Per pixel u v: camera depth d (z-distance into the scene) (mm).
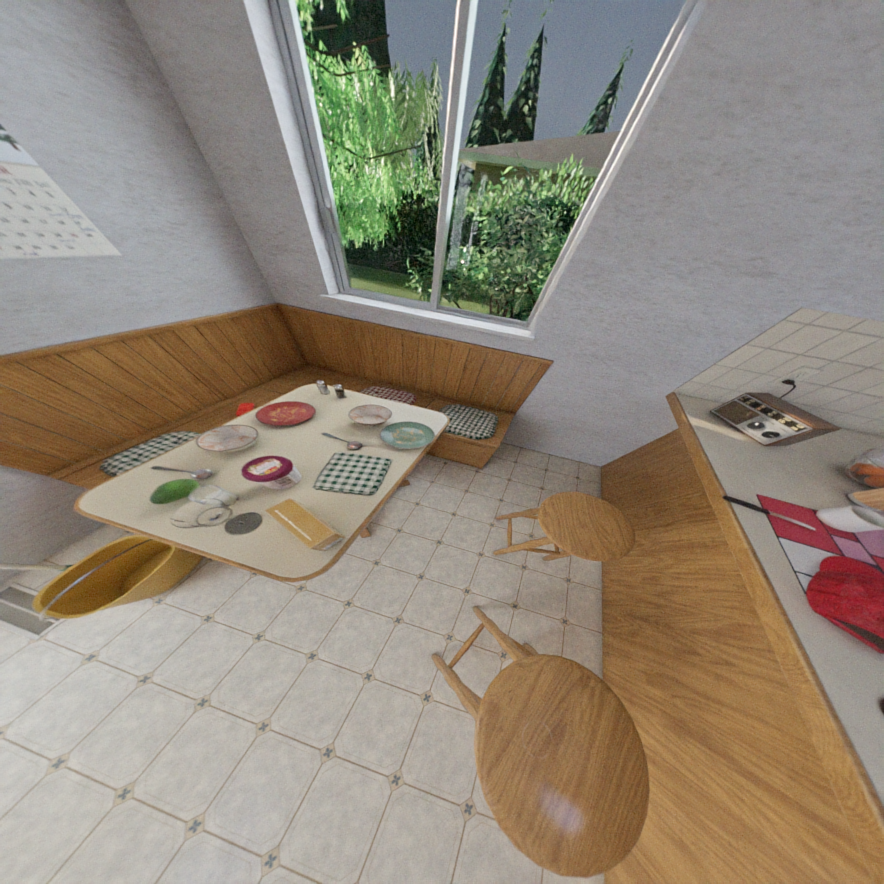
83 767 691
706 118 542
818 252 666
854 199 581
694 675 716
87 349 834
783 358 903
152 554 1077
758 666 615
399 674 903
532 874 652
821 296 739
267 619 975
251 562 551
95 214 726
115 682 811
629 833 409
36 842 608
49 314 746
